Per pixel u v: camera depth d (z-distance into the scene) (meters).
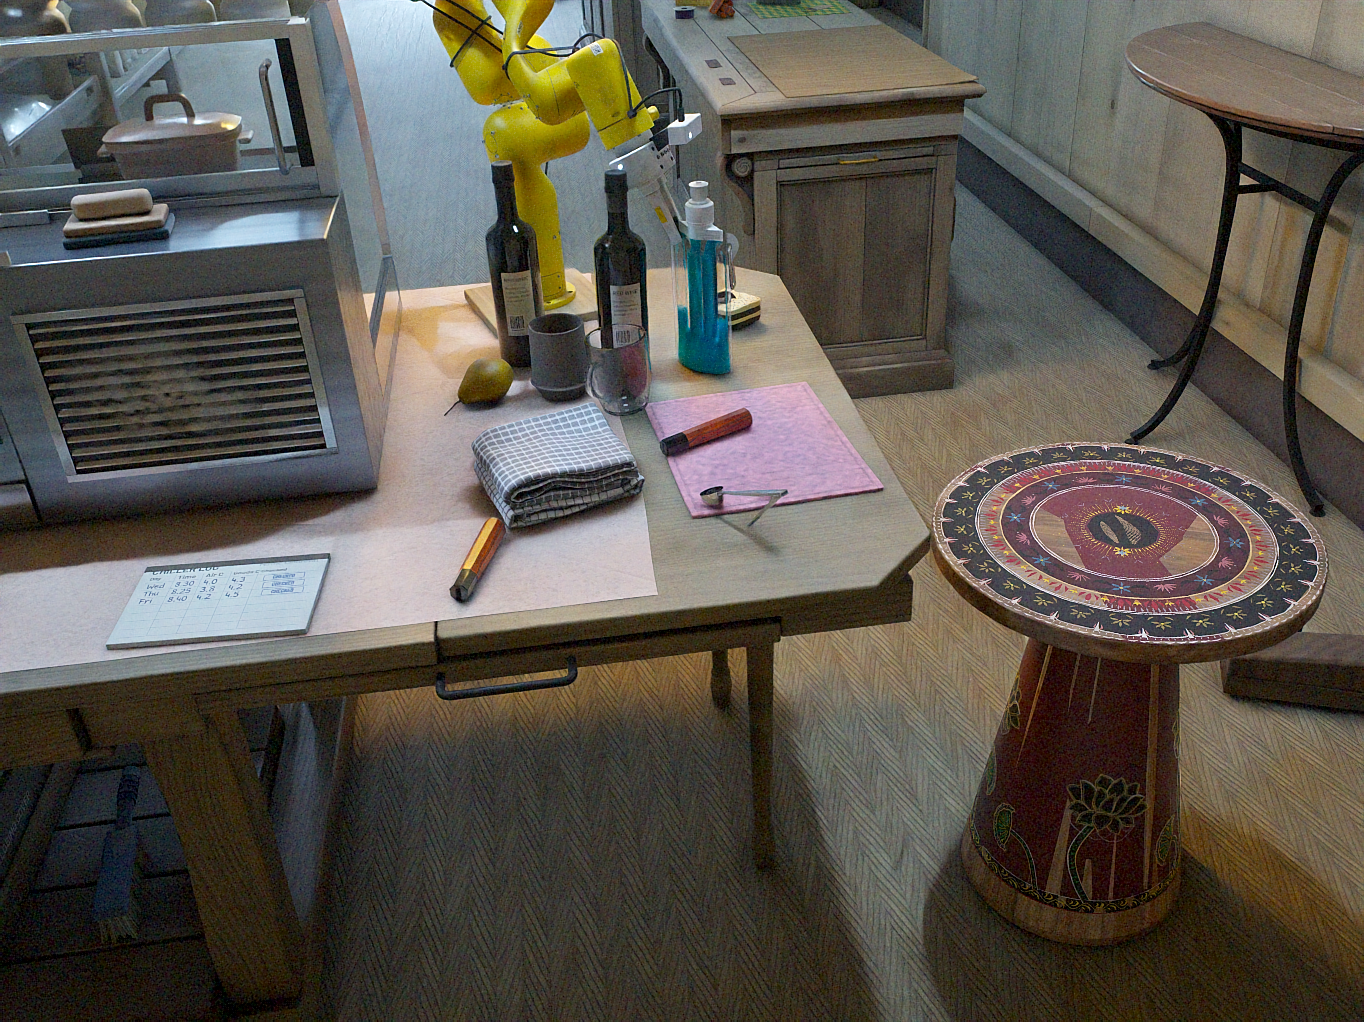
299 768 2.055
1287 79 2.575
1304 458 2.870
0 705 1.267
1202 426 3.129
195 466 1.501
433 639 1.305
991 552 1.587
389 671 1.316
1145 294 3.535
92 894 1.767
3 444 1.464
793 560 1.400
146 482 1.515
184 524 1.528
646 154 1.696
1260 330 2.944
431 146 5.803
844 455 1.593
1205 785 2.065
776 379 1.805
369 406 1.578
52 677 1.278
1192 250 3.314
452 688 2.374
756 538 1.442
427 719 2.300
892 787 2.095
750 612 1.345
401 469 1.622
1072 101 3.928
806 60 3.257
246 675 1.291
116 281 1.385
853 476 1.545
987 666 2.357
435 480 1.593
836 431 1.649
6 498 1.495
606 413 1.735
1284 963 1.762
